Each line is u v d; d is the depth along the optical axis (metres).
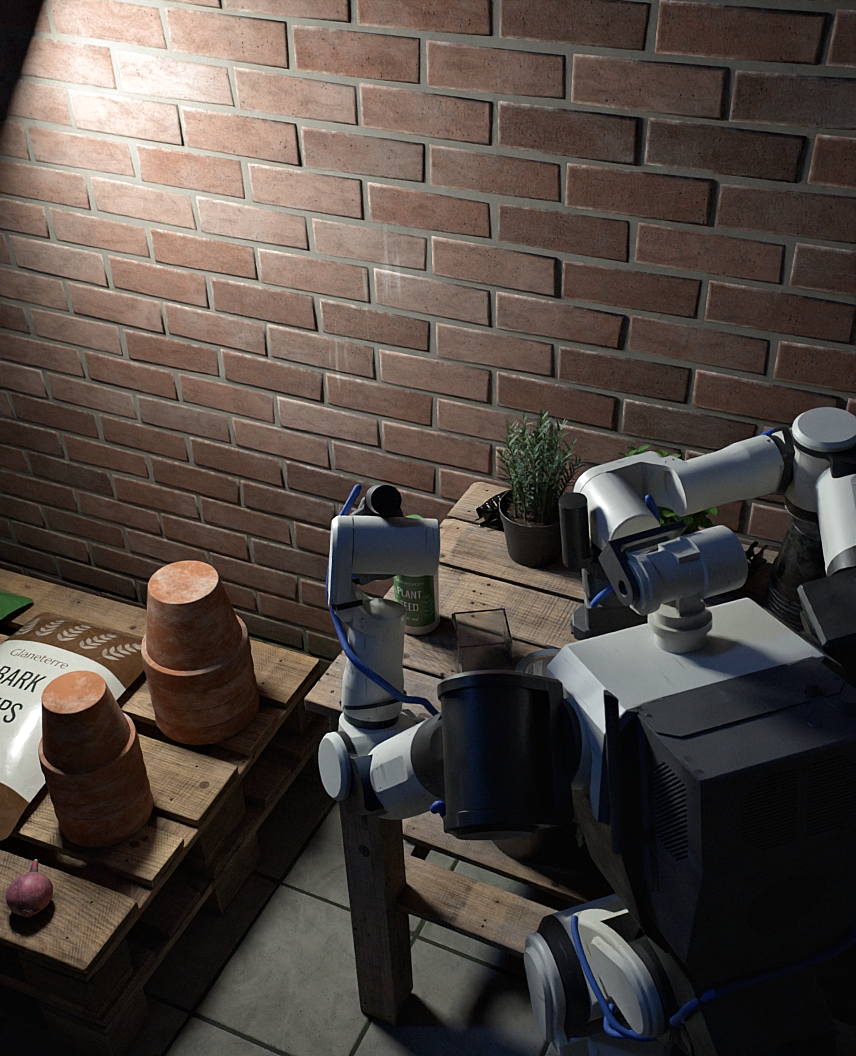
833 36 1.594
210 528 2.652
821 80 1.627
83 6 2.046
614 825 1.167
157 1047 2.275
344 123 1.957
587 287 1.934
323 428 2.343
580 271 1.924
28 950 2.117
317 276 2.146
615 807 1.157
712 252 1.816
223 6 1.937
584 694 1.212
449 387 2.159
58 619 2.694
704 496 1.489
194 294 2.292
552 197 1.874
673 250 1.840
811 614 1.291
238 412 2.419
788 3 1.597
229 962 2.403
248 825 2.481
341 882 2.538
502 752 1.156
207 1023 2.308
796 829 1.115
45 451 2.741
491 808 1.141
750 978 1.273
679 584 1.200
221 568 2.713
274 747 2.653
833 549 1.380
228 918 2.480
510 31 1.762
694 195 1.778
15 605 2.780
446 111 1.869
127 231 2.277
